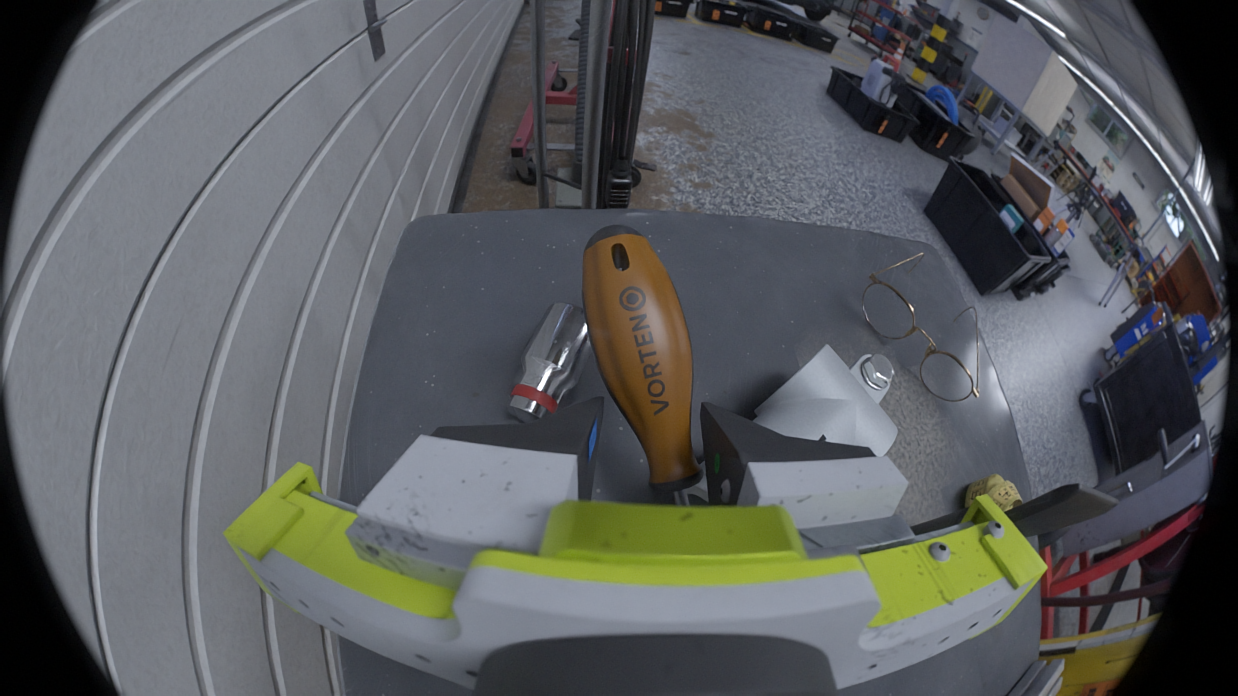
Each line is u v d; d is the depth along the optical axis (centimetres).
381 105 50.0
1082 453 72.4
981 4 283.4
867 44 431.1
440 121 84.0
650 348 11.7
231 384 21.8
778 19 257.4
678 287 26.1
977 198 100.1
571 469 7.3
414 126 66.8
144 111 7.9
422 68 65.6
